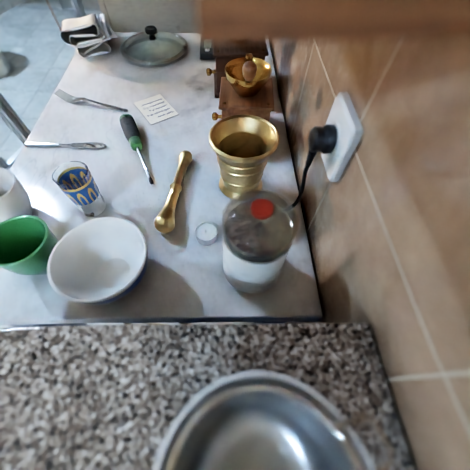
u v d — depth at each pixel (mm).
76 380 244
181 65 769
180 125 627
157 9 886
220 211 495
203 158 569
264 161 435
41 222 395
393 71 239
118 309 400
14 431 226
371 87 273
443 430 190
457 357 176
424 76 203
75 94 691
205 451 191
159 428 225
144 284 420
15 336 264
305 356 254
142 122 633
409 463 216
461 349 173
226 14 95
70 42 723
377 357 254
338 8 95
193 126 625
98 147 580
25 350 257
